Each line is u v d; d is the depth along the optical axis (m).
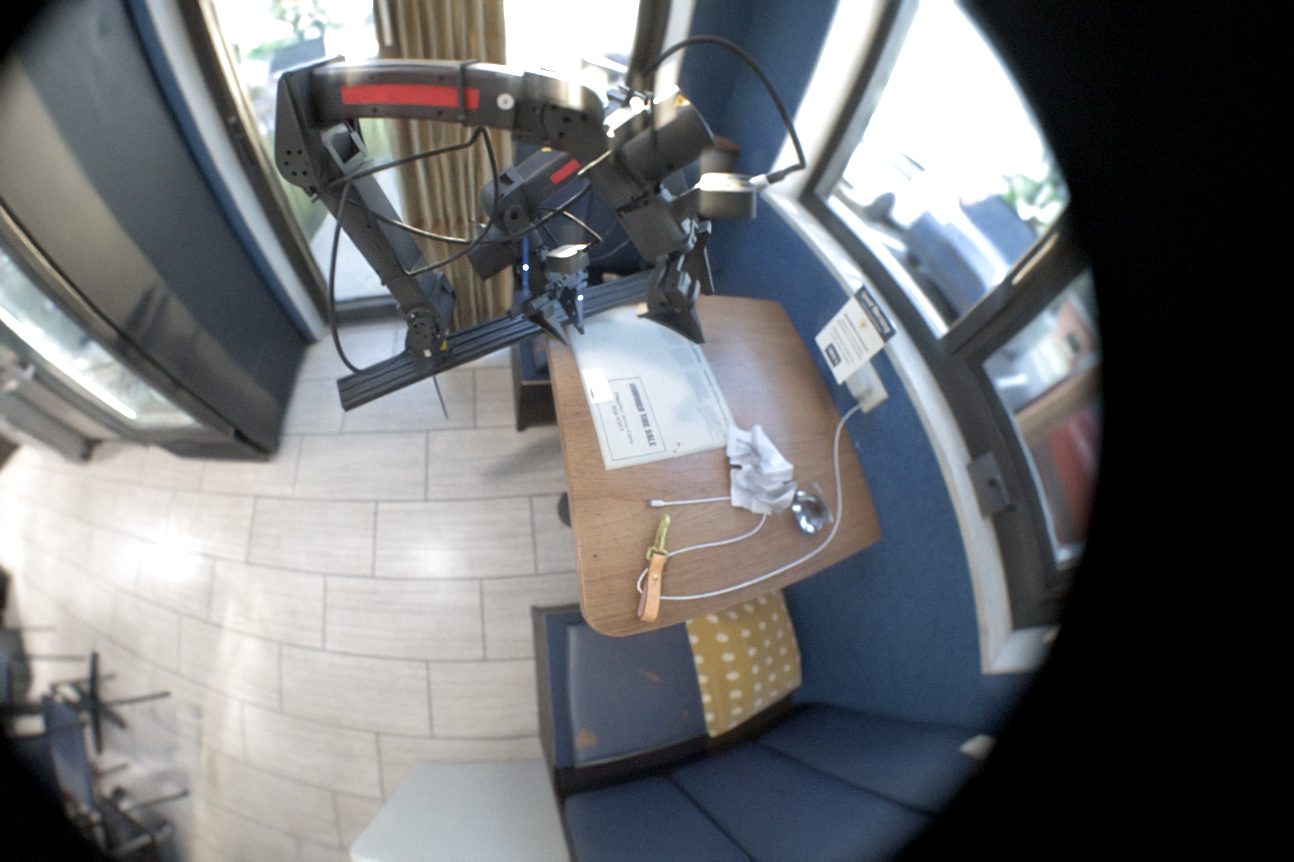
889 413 0.389
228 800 0.476
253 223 0.962
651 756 0.461
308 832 0.479
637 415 0.522
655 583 0.380
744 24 0.434
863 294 0.323
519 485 1.218
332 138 0.241
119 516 1.042
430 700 0.828
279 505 1.156
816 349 0.581
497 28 0.505
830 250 0.522
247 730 0.676
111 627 0.746
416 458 1.271
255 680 0.793
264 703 0.751
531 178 0.378
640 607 0.374
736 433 0.500
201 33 0.395
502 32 0.492
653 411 0.526
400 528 1.134
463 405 1.389
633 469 0.478
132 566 0.929
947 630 0.177
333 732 0.734
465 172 0.838
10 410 0.608
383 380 0.536
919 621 0.241
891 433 0.383
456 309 1.242
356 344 1.564
